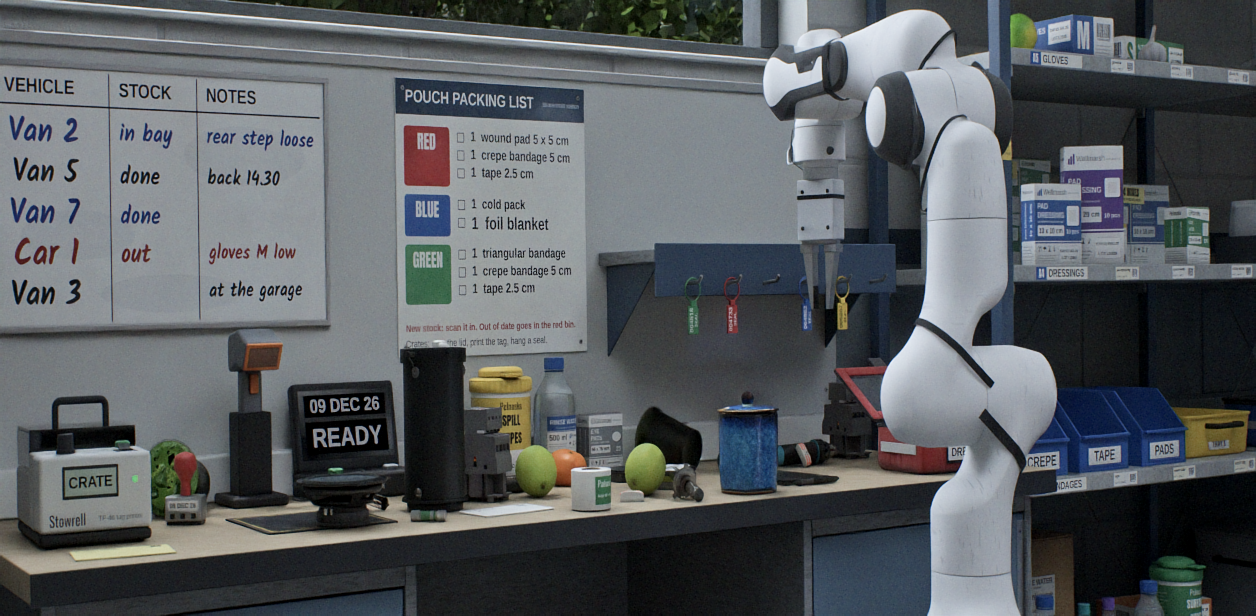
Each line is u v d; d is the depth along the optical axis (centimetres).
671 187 315.6
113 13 259.2
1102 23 327.6
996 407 216.1
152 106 259.8
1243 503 417.1
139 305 258.7
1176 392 402.7
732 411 257.6
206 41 269.3
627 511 240.1
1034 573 345.5
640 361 311.7
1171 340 401.7
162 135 260.7
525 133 297.4
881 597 271.6
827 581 265.2
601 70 311.3
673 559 296.2
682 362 317.0
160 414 261.3
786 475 276.9
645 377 312.3
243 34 272.7
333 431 270.7
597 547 306.8
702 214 319.6
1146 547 389.0
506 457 257.2
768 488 258.3
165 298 261.0
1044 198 325.4
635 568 307.8
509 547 228.0
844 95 246.8
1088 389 360.9
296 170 273.0
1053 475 287.6
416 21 300.8
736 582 279.0
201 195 264.2
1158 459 337.8
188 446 263.8
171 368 262.3
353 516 227.1
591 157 305.7
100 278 255.4
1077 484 321.5
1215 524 394.8
